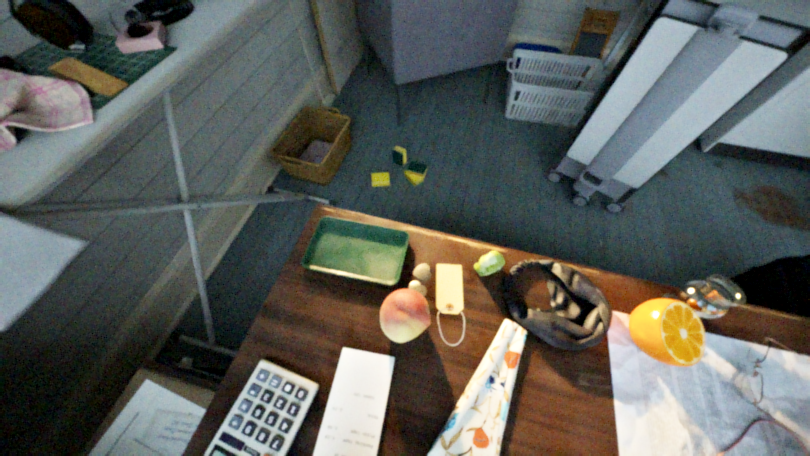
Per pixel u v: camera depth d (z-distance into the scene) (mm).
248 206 1457
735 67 811
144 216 990
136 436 541
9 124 438
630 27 1758
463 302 498
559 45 2047
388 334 423
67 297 832
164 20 655
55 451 877
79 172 793
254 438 385
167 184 1042
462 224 1454
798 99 1355
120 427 548
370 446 388
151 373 596
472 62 1610
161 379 590
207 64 1084
